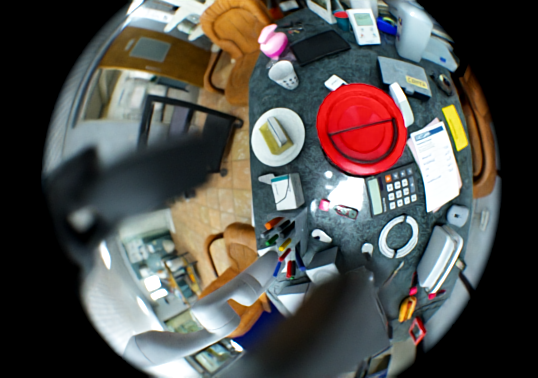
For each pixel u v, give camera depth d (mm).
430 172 169
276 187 347
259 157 433
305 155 364
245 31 526
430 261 123
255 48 697
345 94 131
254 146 440
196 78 1691
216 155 1414
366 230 287
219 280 932
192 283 2661
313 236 353
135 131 1070
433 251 127
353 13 100
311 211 370
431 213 171
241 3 257
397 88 149
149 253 3001
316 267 283
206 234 2134
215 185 1788
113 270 1011
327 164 334
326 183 340
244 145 1432
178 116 997
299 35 298
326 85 289
